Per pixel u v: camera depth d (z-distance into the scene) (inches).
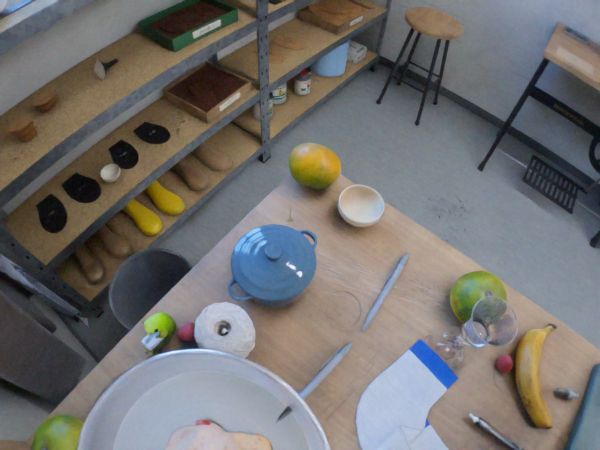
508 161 74.68
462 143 76.29
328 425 16.22
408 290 20.01
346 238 21.51
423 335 18.72
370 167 70.81
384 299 19.38
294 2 47.61
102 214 42.33
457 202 67.79
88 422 13.25
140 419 15.34
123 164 46.26
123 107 35.87
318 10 66.86
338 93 81.94
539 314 19.51
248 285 17.27
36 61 34.10
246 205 64.75
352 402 16.83
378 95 82.55
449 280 20.44
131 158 46.84
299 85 71.56
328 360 17.33
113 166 45.05
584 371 17.70
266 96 57.06
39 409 20.56
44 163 31.30
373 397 16.89
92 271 49.86
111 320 52.62
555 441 15.71
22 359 17.62
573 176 74.28
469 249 62.60
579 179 73.78
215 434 14.30
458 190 69.33
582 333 54.91
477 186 70.23
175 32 40.23
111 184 44.66
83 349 46.49
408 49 81.50
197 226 62.06
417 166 71.78
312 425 13.71
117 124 50.12
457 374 17.66
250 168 69.07
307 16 66.07
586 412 15.84
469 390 17.23
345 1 70.41
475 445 15.77
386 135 75.71
